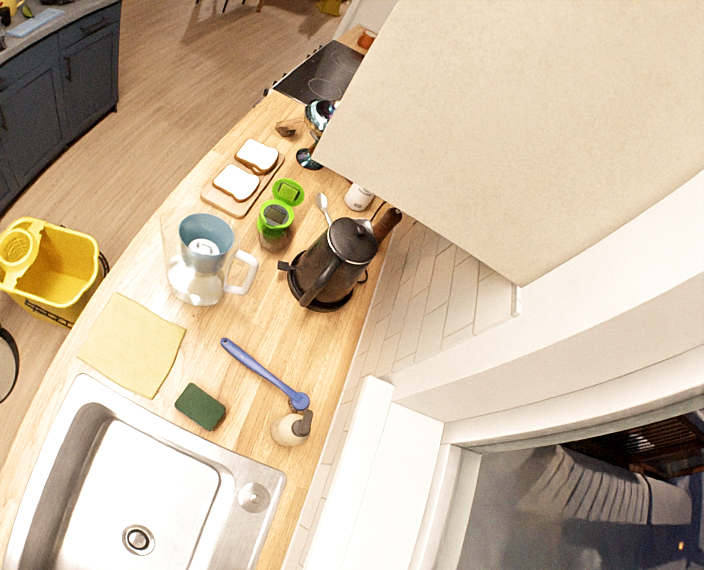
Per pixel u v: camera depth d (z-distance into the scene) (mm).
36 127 1239
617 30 167
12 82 903
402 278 860
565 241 350
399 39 240
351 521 489
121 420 748
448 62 245
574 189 296
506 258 401
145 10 2518
